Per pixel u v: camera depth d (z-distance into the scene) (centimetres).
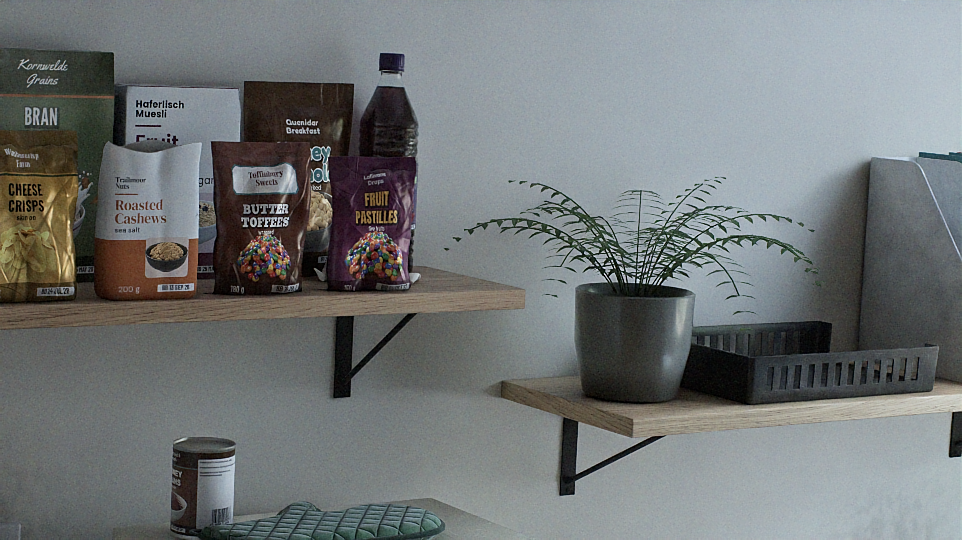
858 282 331.2
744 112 314.9
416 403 290.0
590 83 299.2
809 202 323.8
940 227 316.6
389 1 280.3
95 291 241.5
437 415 292.1
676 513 317.0
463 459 295.3
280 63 272.8
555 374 302.0
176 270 243.3
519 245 296.0
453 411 293.4
